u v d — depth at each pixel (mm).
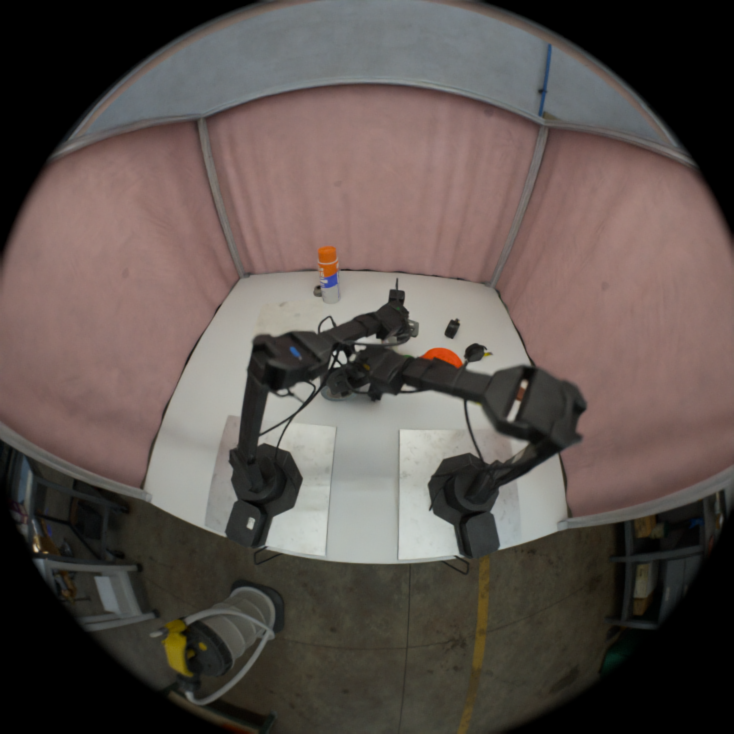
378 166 672
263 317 905
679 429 157
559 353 630
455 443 610
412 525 482
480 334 882
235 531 399
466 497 438
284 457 566
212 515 451
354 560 435
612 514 273
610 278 368
